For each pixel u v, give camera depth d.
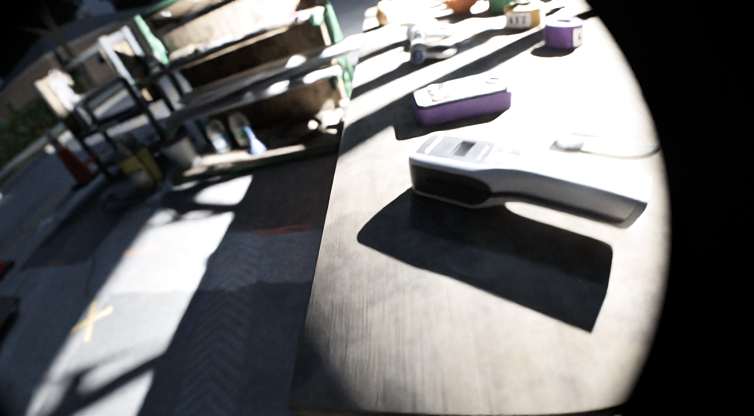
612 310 0.206
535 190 0.260
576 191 0.233
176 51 2.421
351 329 0.275
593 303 0.216
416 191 0.359
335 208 0.404
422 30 0.739
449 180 0.312
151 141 3.238
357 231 0.360
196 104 2.426
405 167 0.416
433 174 0.322
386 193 0.391
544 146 0.356
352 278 0.314
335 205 0.408
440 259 0.295
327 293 0.311
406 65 0.689
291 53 2.305
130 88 2.721
